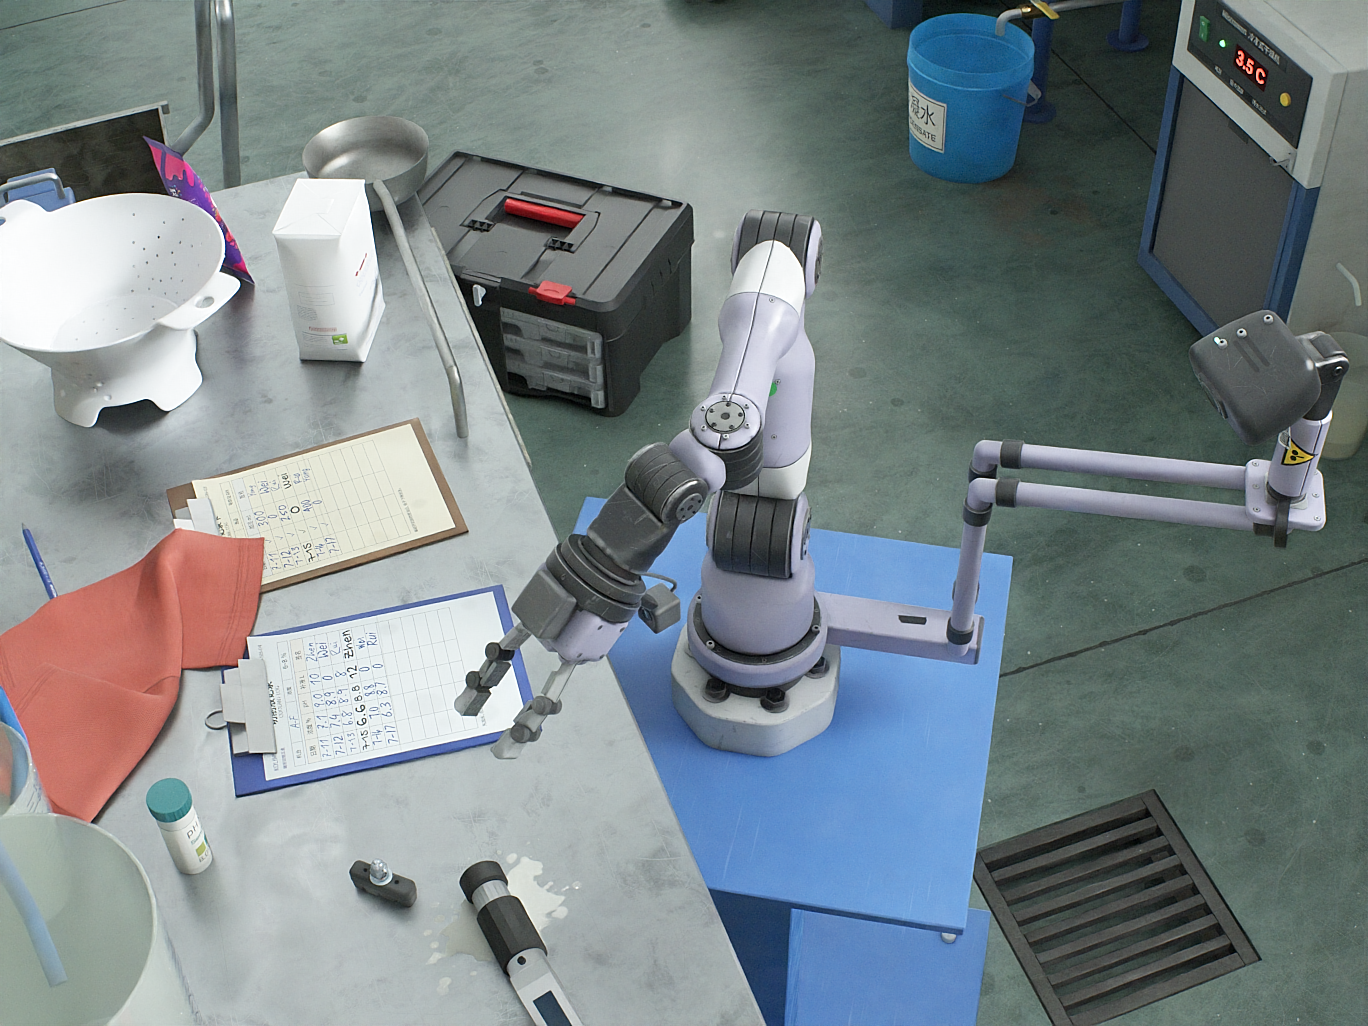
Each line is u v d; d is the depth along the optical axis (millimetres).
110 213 1671
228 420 1620
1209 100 2730
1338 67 2391
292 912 1231
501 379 2905
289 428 1609
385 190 1750
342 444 1586
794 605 1404
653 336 2968
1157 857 2313
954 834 1421
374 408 1626
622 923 1222
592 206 2925
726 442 1118
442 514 1517
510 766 1325
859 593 1618
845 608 1486
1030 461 1329
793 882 1392
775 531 1350
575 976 1192
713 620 1428
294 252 1579
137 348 1536
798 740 1487
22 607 1452
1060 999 2097
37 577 1477
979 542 1349
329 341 1650
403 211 1858
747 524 1354
